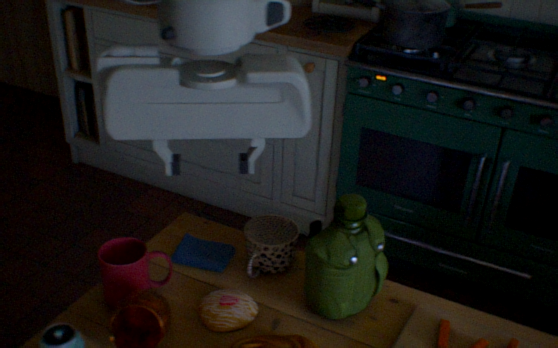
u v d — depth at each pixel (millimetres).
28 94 4062
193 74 614
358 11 2526
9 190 3098
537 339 1075
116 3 2656
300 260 1237
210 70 617
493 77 2148
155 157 3010
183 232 1303
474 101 2134
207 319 1075
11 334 2290
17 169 3269
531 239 2267
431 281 2615
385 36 2291
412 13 2176
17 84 4127
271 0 608
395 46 2373
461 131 2208
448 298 2530
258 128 640
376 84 2282
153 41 2707
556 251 2244
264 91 623
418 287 2581
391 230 2488
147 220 2920
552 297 2331
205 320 1075
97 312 1097
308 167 2636
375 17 2504
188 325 1077
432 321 1072
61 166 3309
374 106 2320
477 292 2549
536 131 2093
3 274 2568
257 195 2822
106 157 3243
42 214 2934
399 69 2210
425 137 2281
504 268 2305
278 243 1249
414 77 2131
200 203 3054
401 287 1178
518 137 2125
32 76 4026
